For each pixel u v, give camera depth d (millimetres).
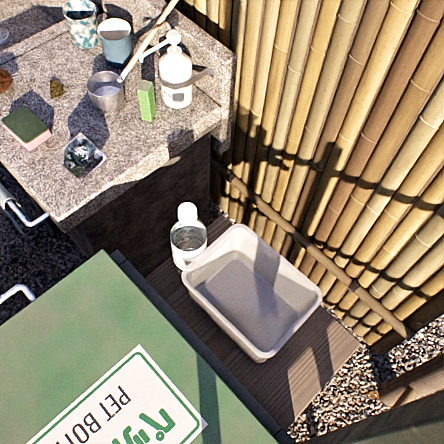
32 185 979
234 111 1347
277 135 1251
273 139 1281
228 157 1544
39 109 1084
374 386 1585
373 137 990
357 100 954
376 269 1291
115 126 1069
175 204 1347
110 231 1176
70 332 763
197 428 699
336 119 1039
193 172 1294
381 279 1300
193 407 714
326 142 1113
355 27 863
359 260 1323
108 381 727
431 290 1159
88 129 1061
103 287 804
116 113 1089
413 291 1235
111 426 695
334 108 1023
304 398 796
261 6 1009
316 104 1058
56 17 1453
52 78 1135
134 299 796
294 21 968
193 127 1085
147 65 1173
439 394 276
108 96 1050
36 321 769
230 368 815
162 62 1014
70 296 793
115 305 789
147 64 1174
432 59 777
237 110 1342
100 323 772
